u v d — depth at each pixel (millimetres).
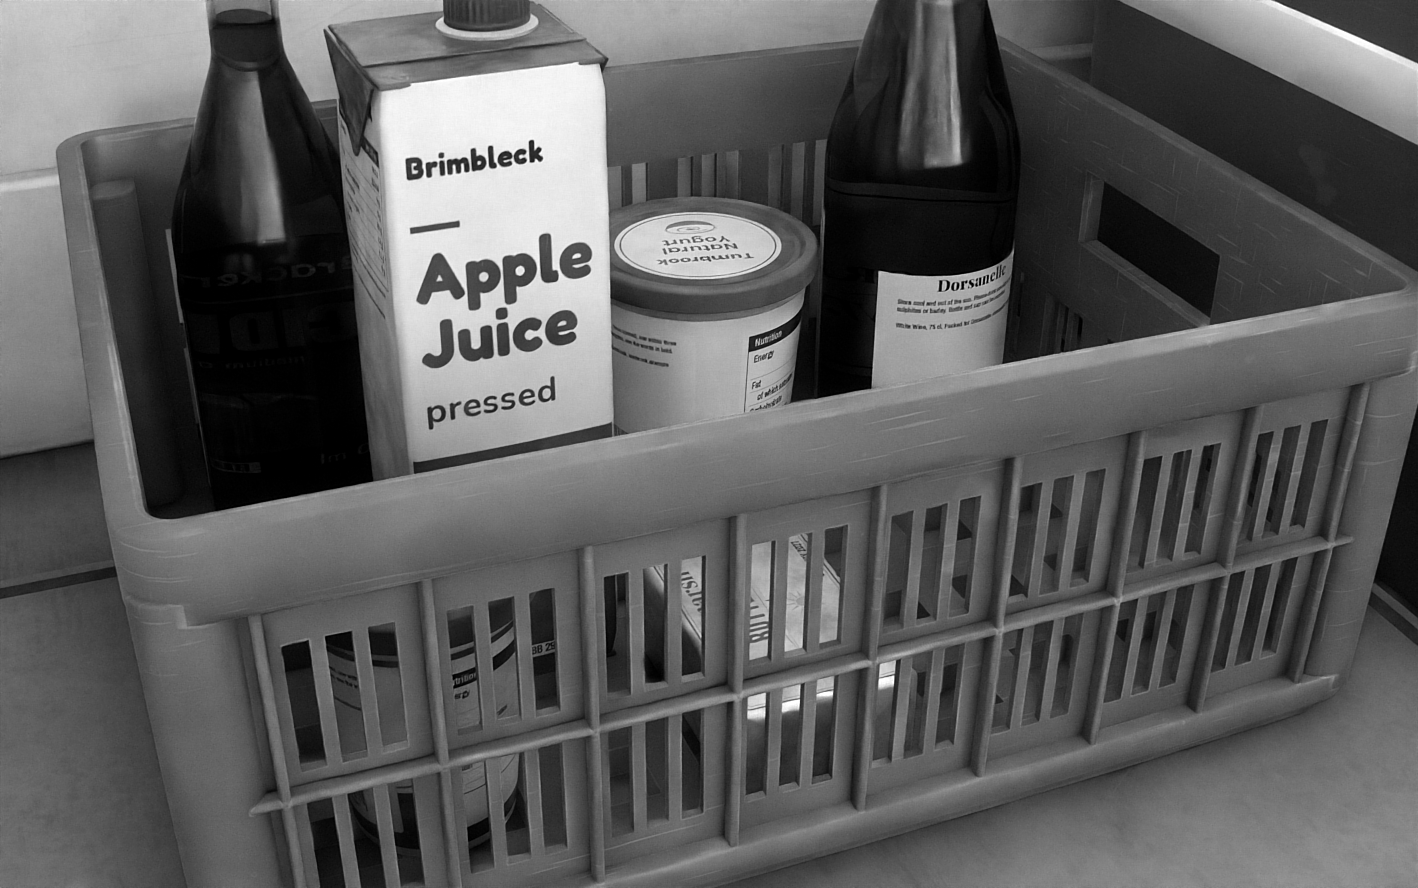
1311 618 559
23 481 726
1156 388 478
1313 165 656
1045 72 693
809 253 645
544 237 511
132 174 628
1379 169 620
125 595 396
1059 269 711
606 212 517
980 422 459
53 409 738
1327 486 538
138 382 652
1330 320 492
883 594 485
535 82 487
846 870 529
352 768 444
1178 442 502
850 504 464
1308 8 638
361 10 722
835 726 504
